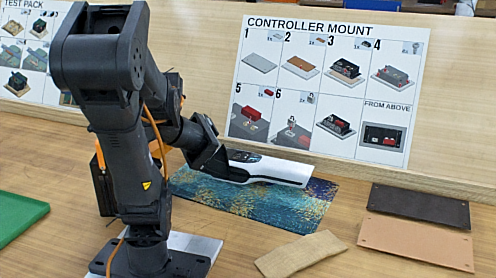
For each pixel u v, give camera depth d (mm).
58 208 871
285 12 1014
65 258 747
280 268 706
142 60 506
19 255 755
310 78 989
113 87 474
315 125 982
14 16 1289
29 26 1269
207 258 712
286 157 988
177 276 675
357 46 956
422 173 890
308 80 990
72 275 712
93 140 1121
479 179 870
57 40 465
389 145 928
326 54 978
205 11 1082
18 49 1280
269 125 1018
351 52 960
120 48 457
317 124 980
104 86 472
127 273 686
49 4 1246
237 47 1051
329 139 970
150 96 653
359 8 3226
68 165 1014
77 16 499
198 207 867
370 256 740
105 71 459
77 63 457
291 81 1003
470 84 880
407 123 917
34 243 781
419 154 908
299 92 996
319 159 958
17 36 1283
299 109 995
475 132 875
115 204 828
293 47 1004
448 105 893
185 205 873
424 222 816
